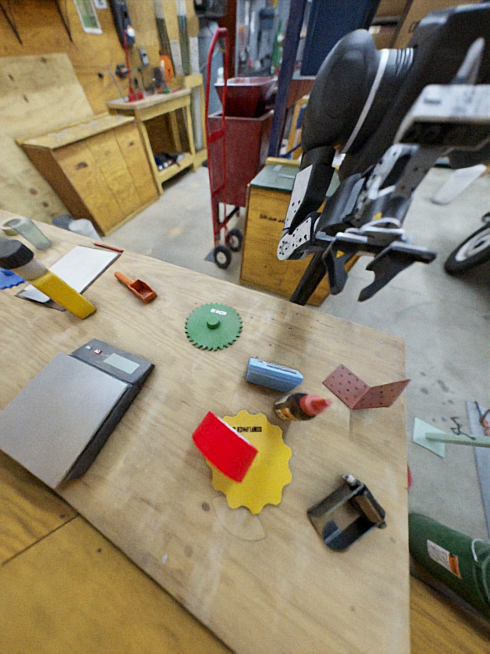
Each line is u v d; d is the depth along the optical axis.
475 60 0.146
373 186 0.212
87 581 0.189
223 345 0.377
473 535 0.842
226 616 0.203
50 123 1.775
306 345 0.376
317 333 0.390
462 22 0.187
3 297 0.480
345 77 0.235
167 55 2.437
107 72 1.955
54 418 0.264
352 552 0.224
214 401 0.324
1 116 1.518
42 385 0.291
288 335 0.390
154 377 0.351
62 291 0.359
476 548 0.638
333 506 0.226
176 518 0.246
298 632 0.196
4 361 0.381
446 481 0.945
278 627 0.198
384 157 0.208
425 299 1.577
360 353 0.362
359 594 0.208
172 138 2.988
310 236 0.334
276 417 0.307
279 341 0.383
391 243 0.220
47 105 1.714
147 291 0.467
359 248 0.214
